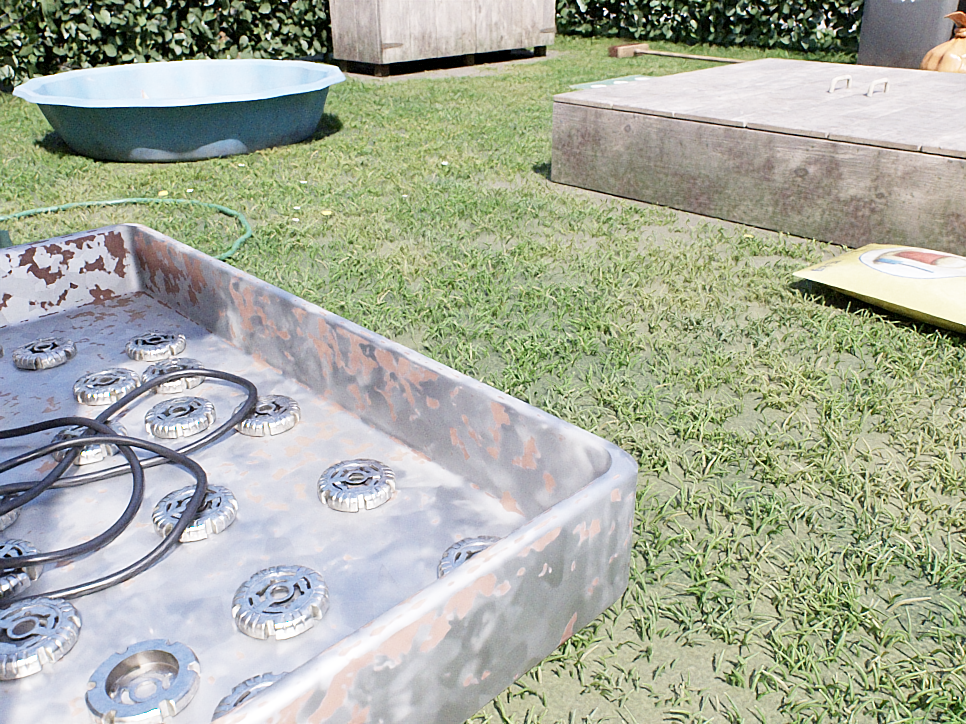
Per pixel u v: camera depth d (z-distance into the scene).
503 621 0.336
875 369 1.299
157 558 0.413
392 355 0.494
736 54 5.209
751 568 0.891
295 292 1.644
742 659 0.771
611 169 2.276
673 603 0.845
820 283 1.559
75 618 0.374
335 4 4.665
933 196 1.709
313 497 0.468
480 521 0.446
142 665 0.355
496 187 2.343
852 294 1.519
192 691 0.338
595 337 1.420
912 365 1.327
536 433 0.421
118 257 0.736
